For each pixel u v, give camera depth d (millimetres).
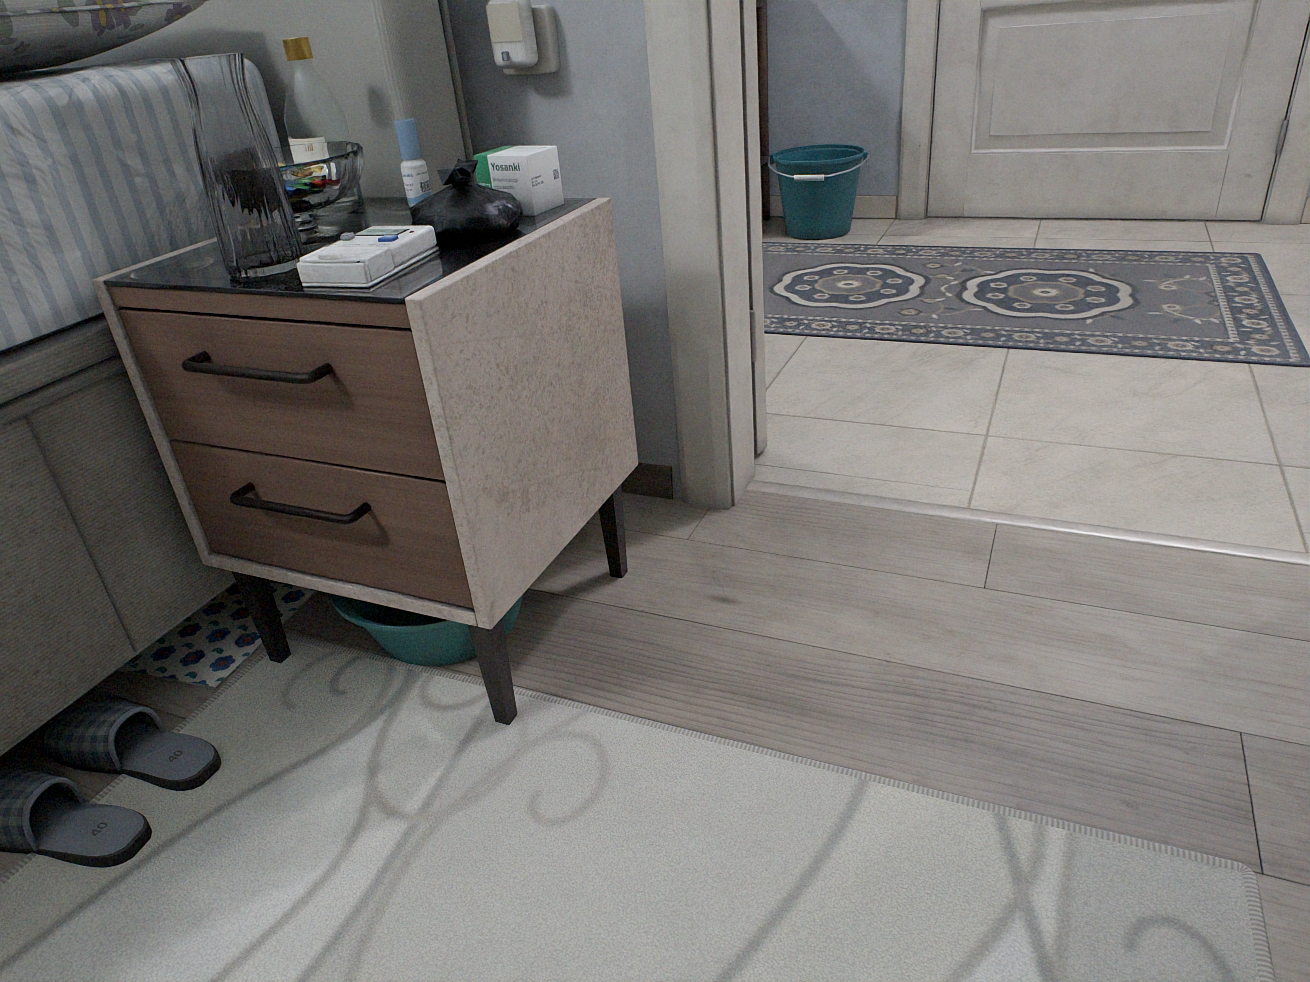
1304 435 1554
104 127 1015
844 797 966
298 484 1012
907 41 2778
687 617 1265
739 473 1512
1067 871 868
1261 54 2462
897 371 1942
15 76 1159
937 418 1732
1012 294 2294
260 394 965
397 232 928
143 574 1122
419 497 942
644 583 1345
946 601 1245
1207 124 2588
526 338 981
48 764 1121
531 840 953
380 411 904
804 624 1229
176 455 1080
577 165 1332
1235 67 2506
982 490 1490
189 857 973
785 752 1033
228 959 864
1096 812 926
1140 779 957
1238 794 930
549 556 1092
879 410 1784
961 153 2879
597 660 1201
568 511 1121
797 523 1451
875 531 1412
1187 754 980
